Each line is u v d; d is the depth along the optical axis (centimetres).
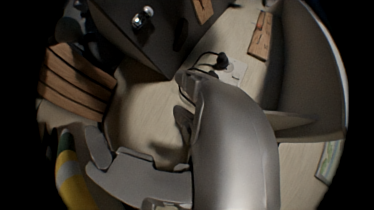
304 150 9.5
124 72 52.8
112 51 60.3
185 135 11.5
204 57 30.0
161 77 34.4
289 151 12.4
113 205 12.6
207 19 28.9
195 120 5.6
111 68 65.1
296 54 10.0
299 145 11.1
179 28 23.3
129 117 35.4
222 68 24.2
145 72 40.3
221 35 30.8
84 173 11.5
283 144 13.9
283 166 11.9
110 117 44.6
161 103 30.5
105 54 55.0
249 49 23.4
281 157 13.1
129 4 9.5
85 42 30.1
